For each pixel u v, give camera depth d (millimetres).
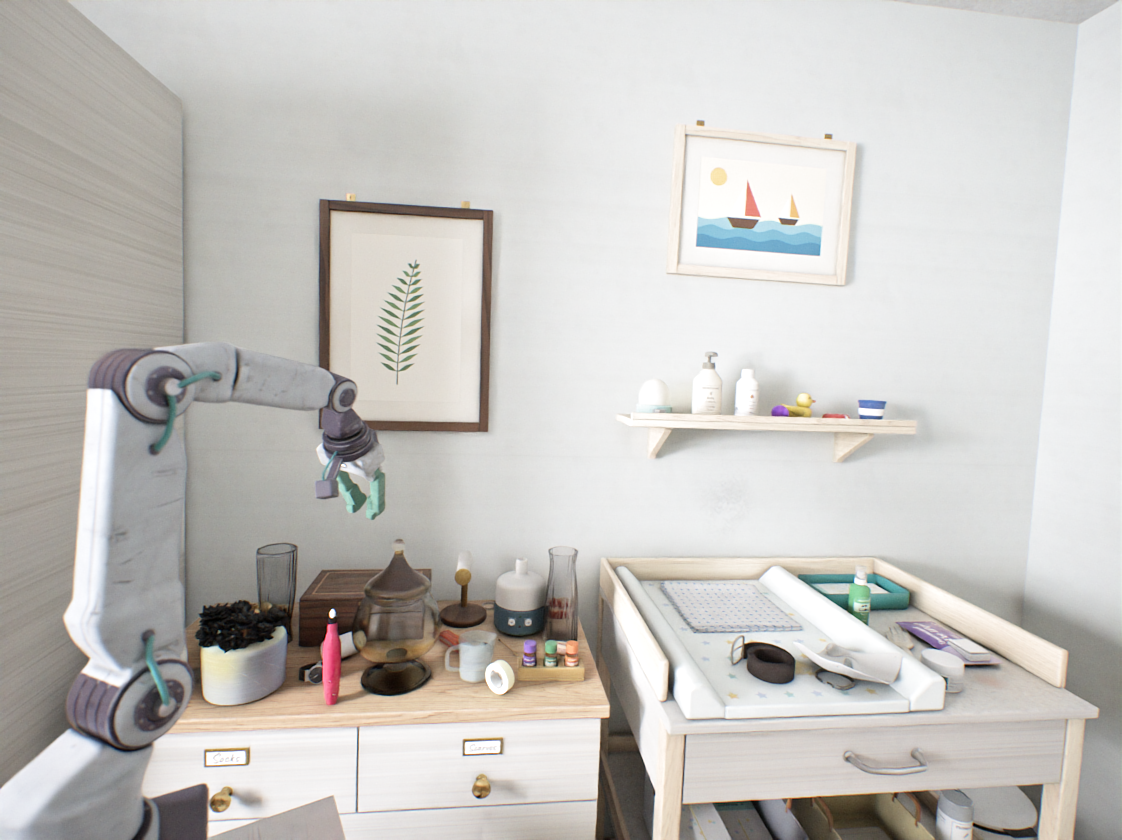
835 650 1109
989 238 1589
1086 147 1545
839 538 1600
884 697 974
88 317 1023
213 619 1021
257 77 1338
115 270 1092
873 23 1506
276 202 1363
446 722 991
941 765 1001
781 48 1481
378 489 840
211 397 576
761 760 959
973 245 1585
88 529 499
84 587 498
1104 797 1452
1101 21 1516
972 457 1631
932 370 1597
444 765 1010
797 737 964
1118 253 1458
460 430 1434
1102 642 1468
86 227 1011
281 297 1380
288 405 677
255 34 1331
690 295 1499
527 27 1402
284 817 834
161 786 954
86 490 502
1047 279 1619
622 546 1527
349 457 788
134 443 507
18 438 878
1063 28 1570
